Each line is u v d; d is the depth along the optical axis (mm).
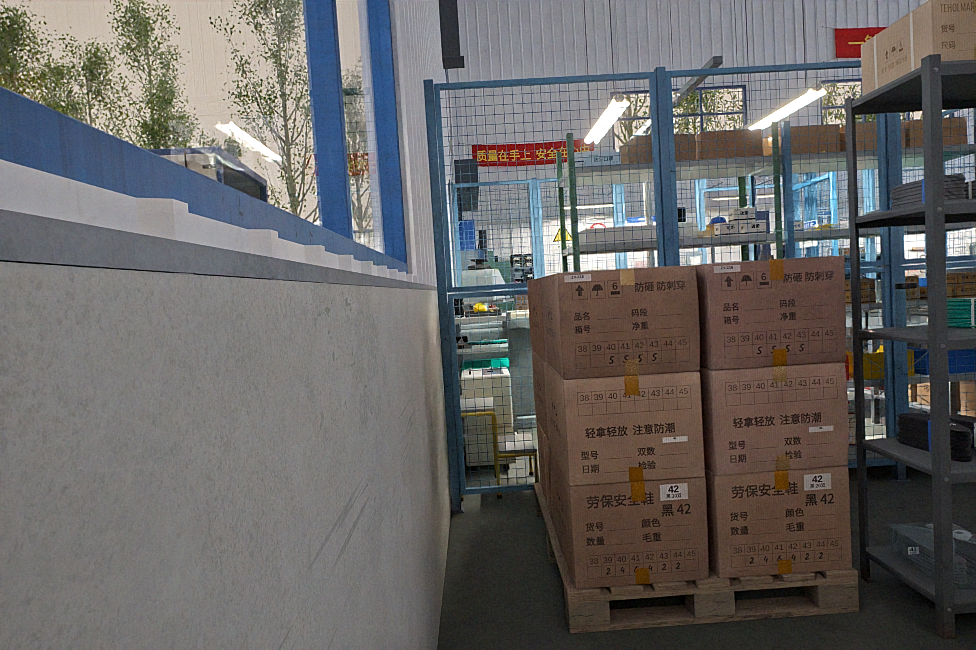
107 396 328
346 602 832
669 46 11612
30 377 273
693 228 3438
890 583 2300
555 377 2265
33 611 266
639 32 11597
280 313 628
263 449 555
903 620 2054
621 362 2074
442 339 3285
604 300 2062
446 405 3303
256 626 513
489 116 11602
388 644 1136
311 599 673
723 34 11639
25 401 269
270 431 577
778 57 11686
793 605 2152
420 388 2058
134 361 356
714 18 11620
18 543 260
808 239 3606
